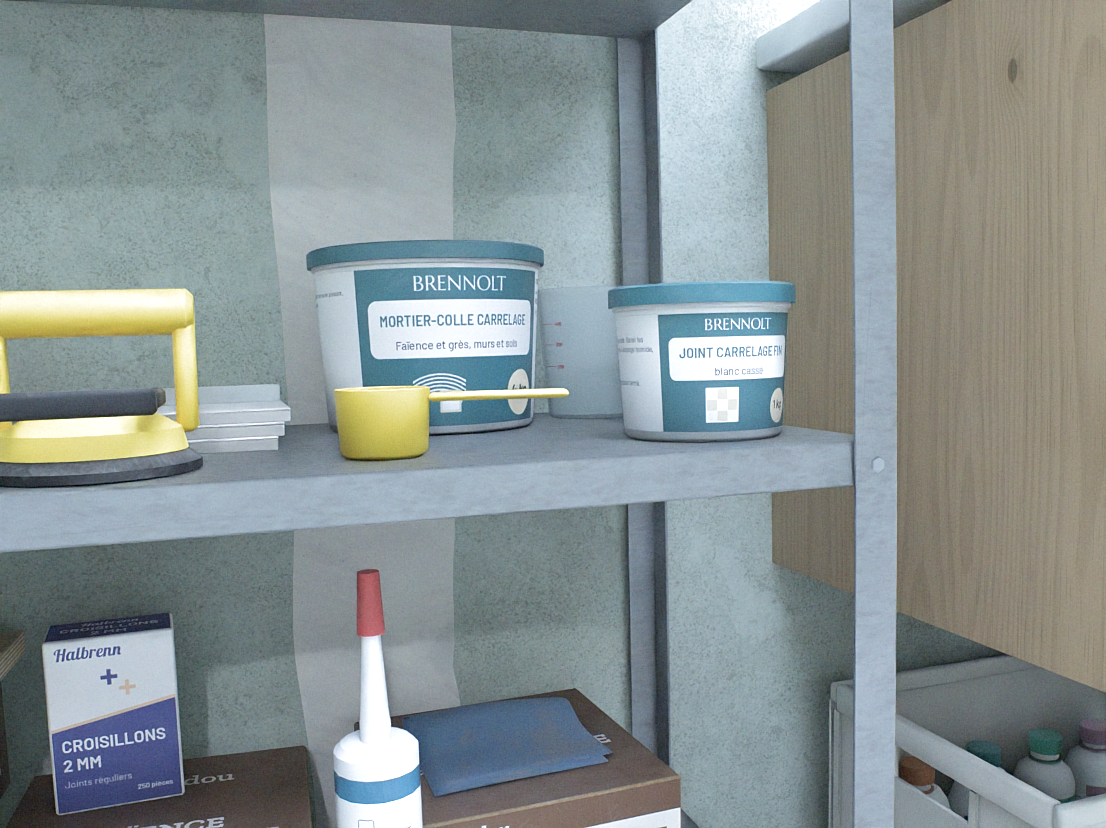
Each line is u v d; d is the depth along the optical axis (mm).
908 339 794
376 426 551
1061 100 630
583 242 939
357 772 545
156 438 510
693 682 1004
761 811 1039
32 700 815
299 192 856
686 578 994
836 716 962
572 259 937
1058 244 640
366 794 544
